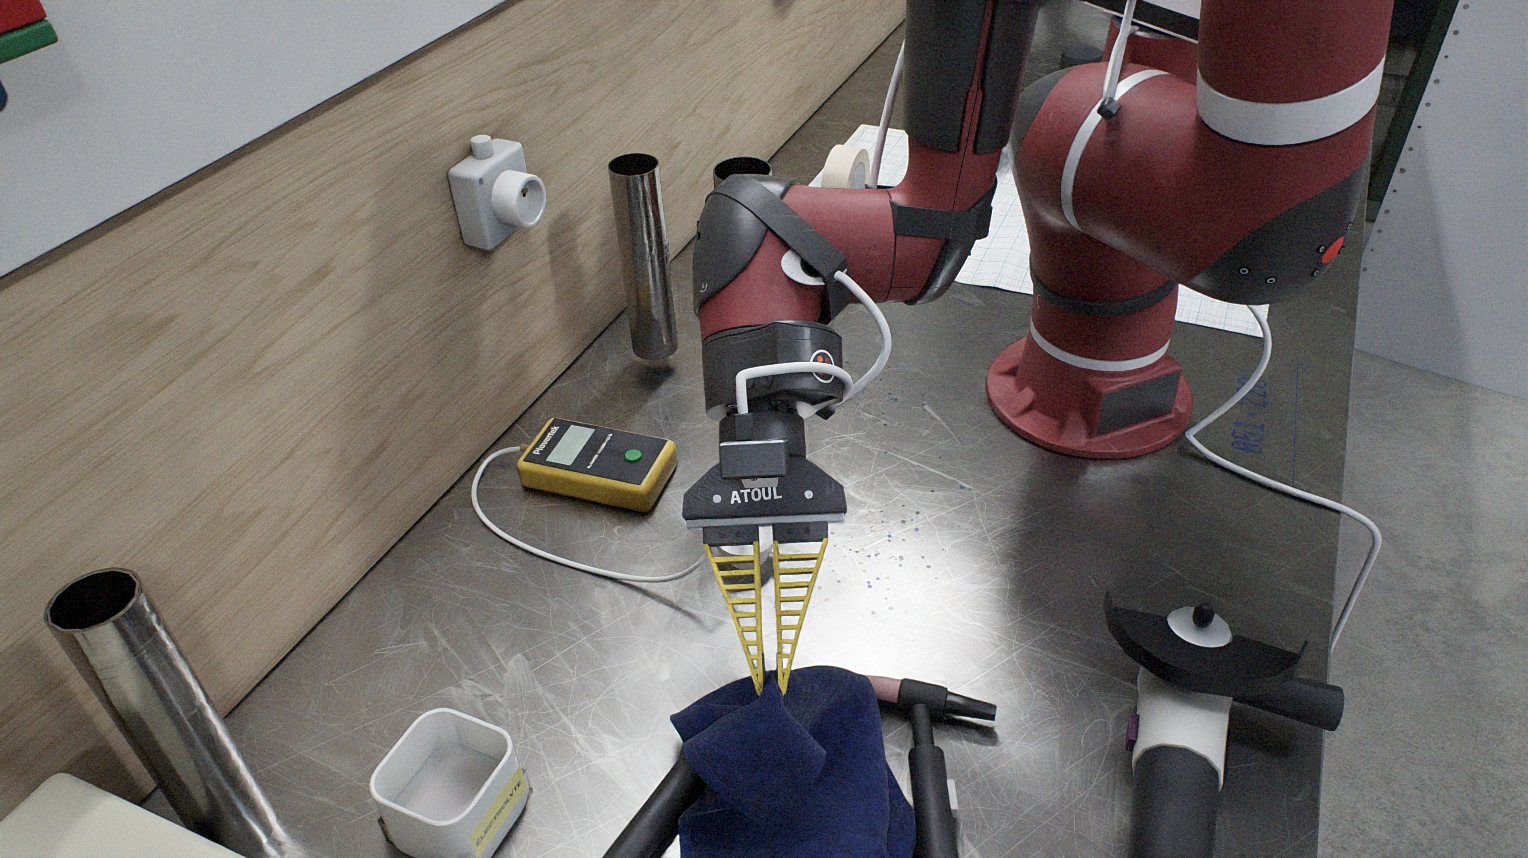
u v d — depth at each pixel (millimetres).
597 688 889
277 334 830
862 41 1856
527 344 1142
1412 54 3301
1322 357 1200
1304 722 808
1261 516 1016
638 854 755
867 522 1026
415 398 996
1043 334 1082
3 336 644
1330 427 1110
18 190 613
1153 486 1052
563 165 1124
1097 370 1062
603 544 1014
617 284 1286
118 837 638
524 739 854
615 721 864
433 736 807
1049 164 875
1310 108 669
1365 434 2463
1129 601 942
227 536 834
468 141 978
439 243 975
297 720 876
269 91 748
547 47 1052
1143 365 1062
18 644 701
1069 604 942
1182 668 757
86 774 773
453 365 1036
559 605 959
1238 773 814
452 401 1048
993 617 933
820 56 1698
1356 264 1341
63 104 624
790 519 757
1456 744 1854
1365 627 2046
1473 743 1855
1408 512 2272
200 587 822
